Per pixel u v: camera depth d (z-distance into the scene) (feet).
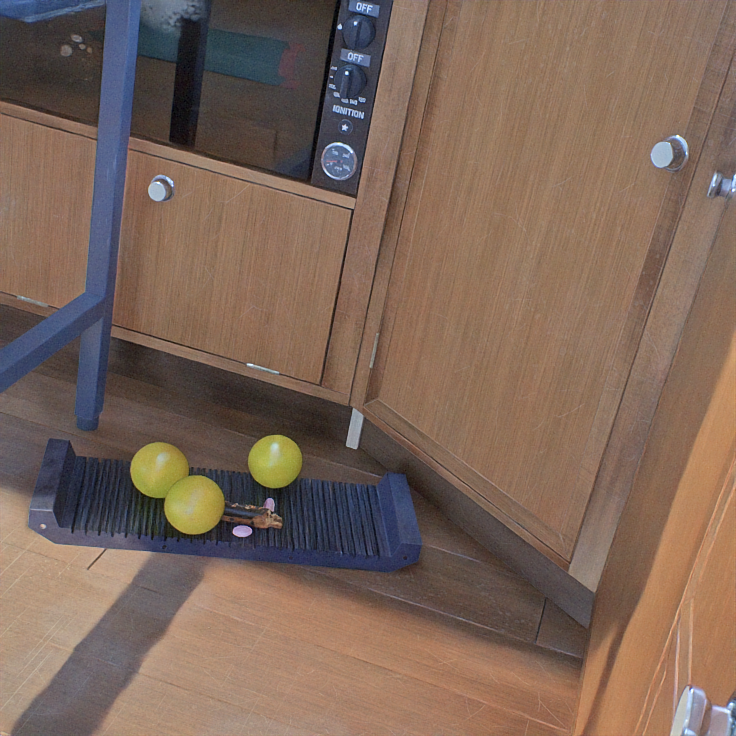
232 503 5.083
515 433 4.904
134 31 4.880
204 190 5.482
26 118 5.582
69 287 5.877
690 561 2.265
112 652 4.337
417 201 5.143
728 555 1.893
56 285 5.893
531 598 5.108
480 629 4.851
